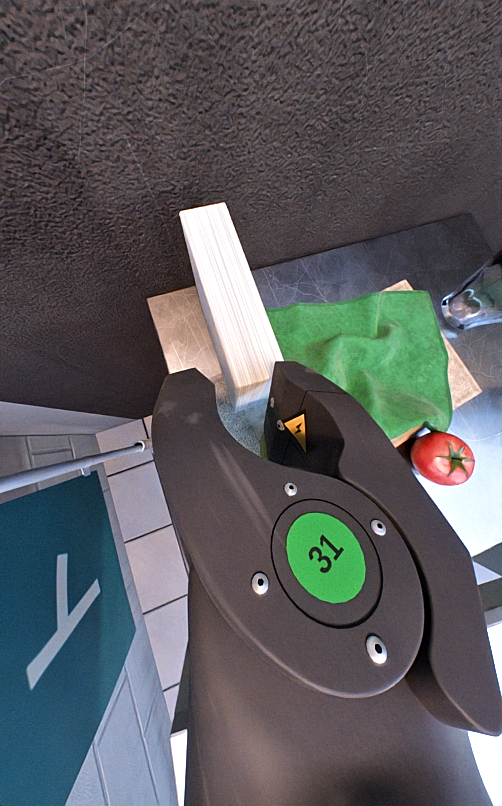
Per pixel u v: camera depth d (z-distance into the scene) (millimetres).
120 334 371
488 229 453
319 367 261
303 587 51
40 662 301
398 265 338
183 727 208
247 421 279
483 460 300
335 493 67
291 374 121
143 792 727
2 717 248
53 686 306
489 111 219
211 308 167
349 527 61
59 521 408
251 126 168
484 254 354
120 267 248
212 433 81
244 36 128
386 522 62
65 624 352
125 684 799
